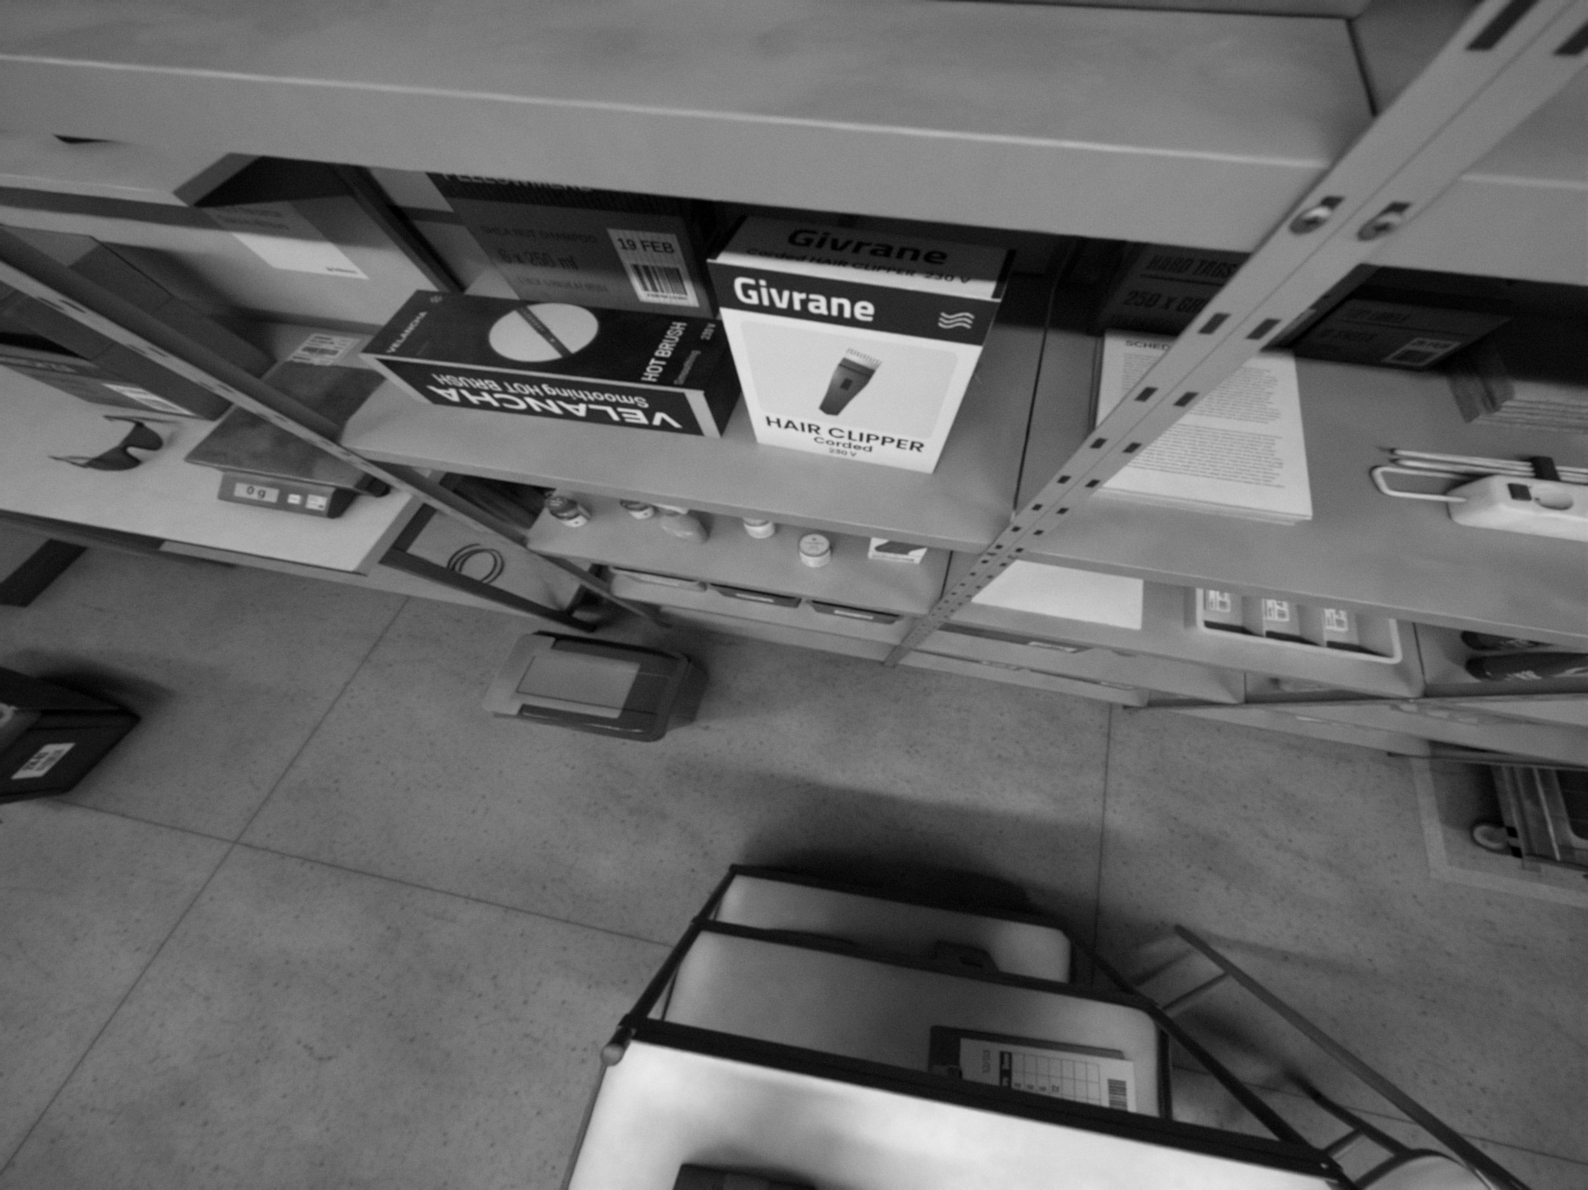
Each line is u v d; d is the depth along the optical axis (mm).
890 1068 609
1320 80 180
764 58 192
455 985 1303
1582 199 155
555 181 212
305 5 219
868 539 920
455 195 531
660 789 1495
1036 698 1594
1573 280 177
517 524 1601
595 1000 1286
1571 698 635
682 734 1562
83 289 385
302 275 946
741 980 888
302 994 1299
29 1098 1220
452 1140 1179
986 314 330
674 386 494
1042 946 1172
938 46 195
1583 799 1259
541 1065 1233
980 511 524
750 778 1505
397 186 751
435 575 1026
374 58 197
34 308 765
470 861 1422
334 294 983
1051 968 1154
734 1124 576
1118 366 576
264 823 1470
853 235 348
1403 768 1493
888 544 820
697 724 1574
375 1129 1188
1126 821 1443
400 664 1668
